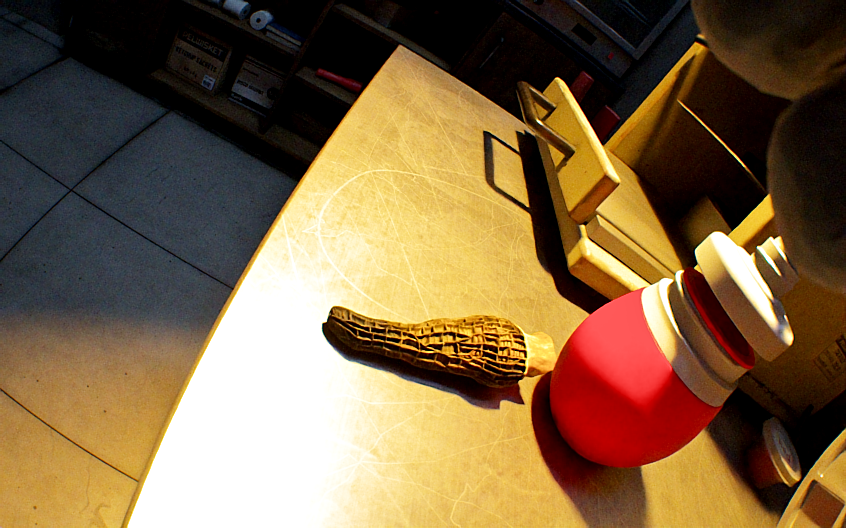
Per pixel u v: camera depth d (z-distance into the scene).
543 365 0.184
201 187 1.373
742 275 0.135
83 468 0.672
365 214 0.220
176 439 0.106
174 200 1.273
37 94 1.148
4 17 1.225
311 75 1.499
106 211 1.093
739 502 0.238
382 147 0.274
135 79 1.476
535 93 0.366
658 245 0.316
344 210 0.214
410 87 0.373
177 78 1.502
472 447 0.162
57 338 0.801
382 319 0.181
